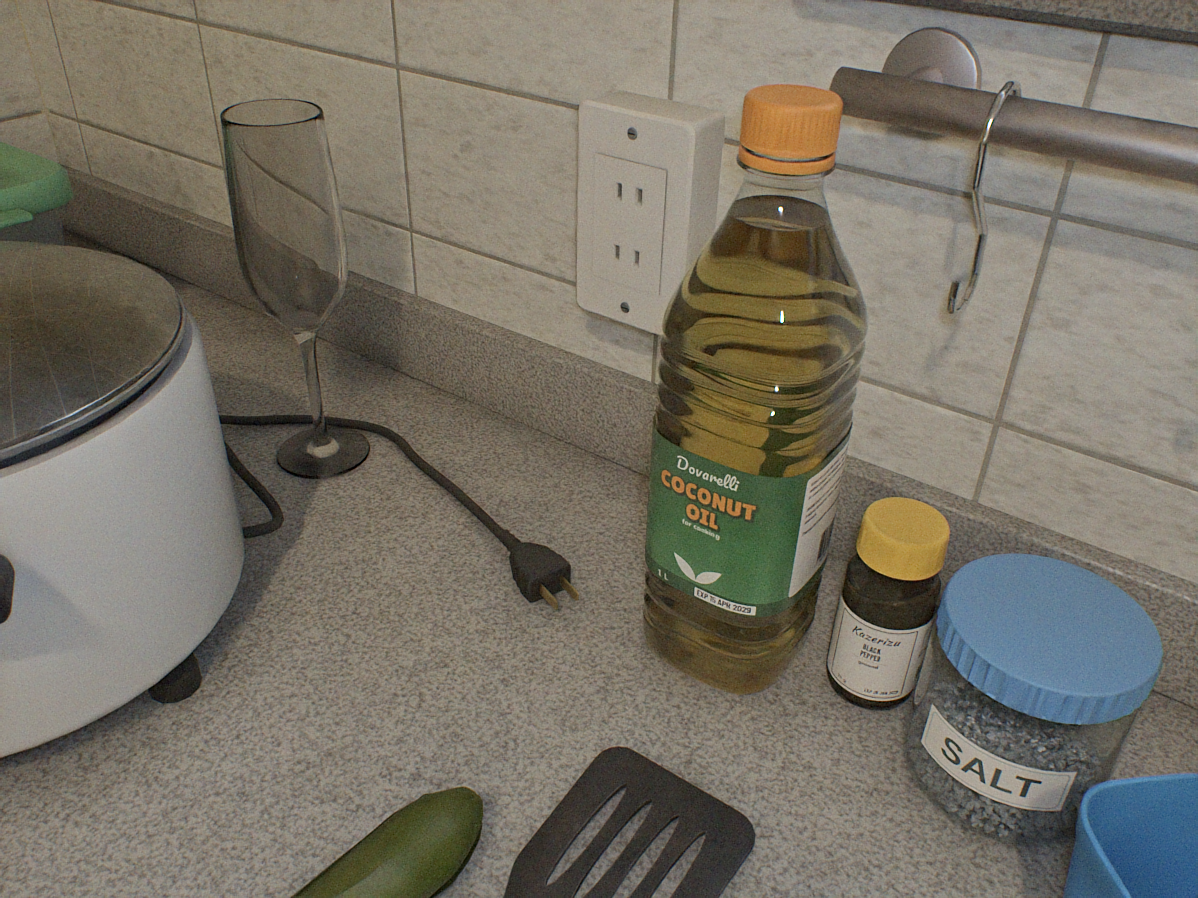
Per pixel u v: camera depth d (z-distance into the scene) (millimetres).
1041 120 379
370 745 457
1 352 393
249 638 512
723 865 401
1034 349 472
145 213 852
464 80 604
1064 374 469
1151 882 354
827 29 463
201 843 414
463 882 402
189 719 467
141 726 463
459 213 654
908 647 458
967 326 486
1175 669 485
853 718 478
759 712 480
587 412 644
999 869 413
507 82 585
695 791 428
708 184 522
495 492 621
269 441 662
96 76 831
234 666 495
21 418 372
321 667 496
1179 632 476
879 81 410
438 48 604
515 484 629
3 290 426
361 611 530
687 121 492
